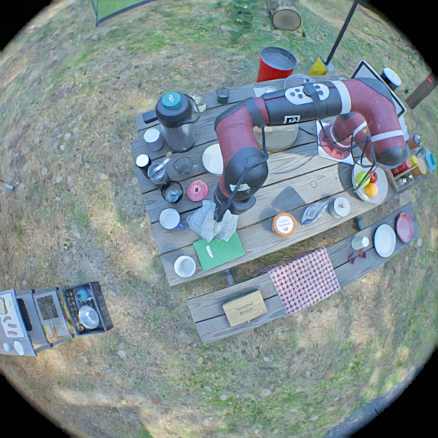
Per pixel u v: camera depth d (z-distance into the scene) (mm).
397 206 1842
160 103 850
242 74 2116
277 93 489
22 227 1841
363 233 1365
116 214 1853
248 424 1468
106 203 1873
